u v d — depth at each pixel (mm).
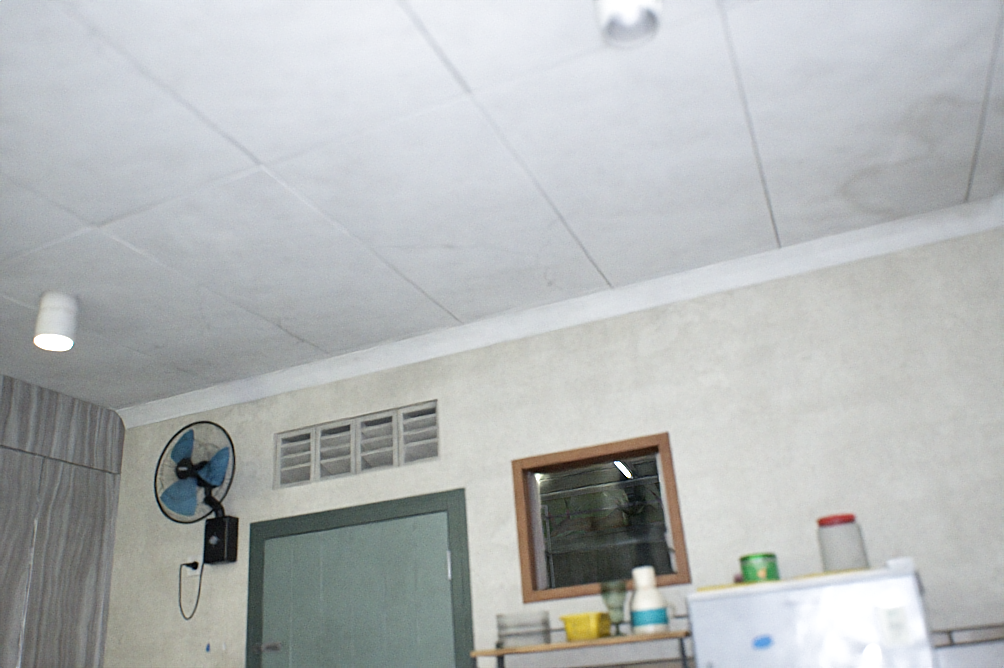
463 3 1717
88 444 3692
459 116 2064
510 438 3110
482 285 2953
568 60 1907
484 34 1806
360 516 3240
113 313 2928
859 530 2538
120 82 1846
